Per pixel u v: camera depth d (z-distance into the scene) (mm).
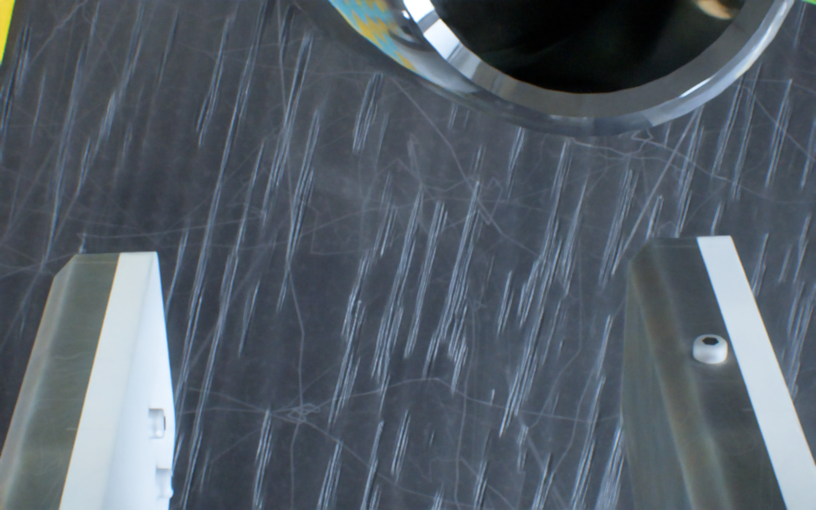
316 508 282
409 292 276
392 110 271
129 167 270
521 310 278
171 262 273
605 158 274
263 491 281
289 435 279
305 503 281
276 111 270
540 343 279
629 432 178
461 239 275
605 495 284
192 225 272
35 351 162
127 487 152
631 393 175
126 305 165
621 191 275
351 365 278
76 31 266
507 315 278
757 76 273
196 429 278
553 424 281
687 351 157
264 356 277
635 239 277
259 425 279
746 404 149
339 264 275
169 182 271
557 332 279
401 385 279
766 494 138
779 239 278
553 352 279
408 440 280
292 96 270
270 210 273
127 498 151
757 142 275
